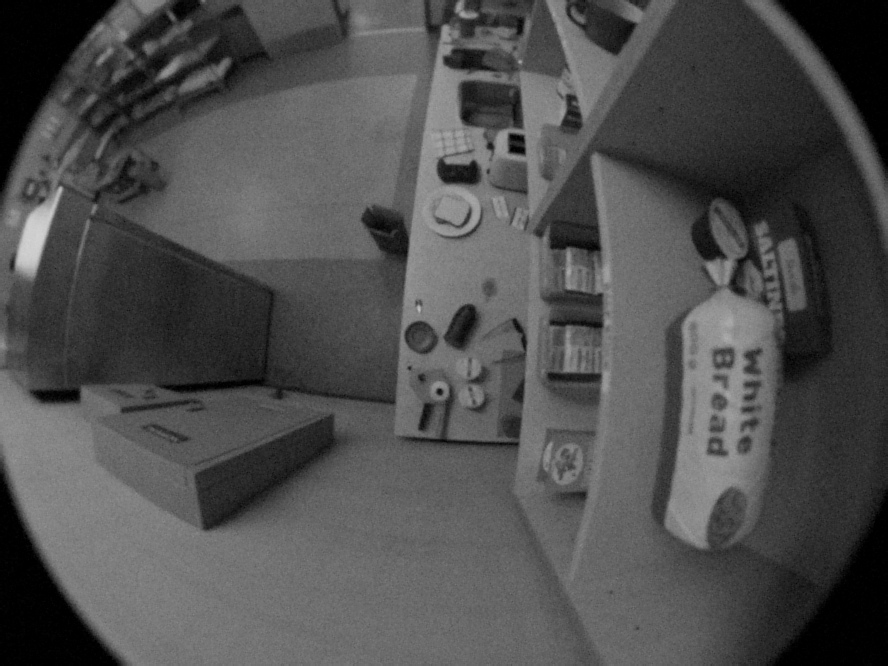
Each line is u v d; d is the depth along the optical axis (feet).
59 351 1.342
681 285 0.898
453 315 3.371
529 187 1.893
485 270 3.418
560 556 0.993
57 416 1.075
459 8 4.046
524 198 3.507
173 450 1.090
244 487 1.338
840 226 0.390
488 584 0.984
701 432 0.614
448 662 0.550
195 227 6.656
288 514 1.355
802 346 0.523
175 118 7.236
